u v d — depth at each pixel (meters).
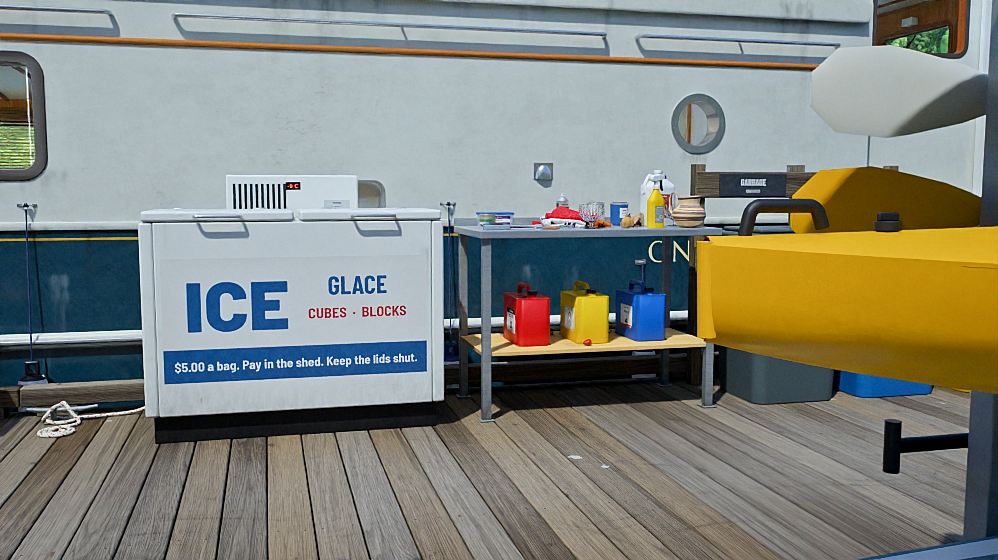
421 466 3.540
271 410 3.874
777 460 3.586
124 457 3.619
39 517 2.958
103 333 4.612
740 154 5.417
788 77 5.445
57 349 4.587
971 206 1.722
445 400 4.601
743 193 4.888
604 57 5.137
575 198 5.188
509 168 5.075
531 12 5.019
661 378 4.937
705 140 5.439
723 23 5.307
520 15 5.006
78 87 4.493
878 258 1.022
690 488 3.247
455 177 5.004
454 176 5.003
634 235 4.248
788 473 3.422
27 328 4.543
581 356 5.292
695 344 4.415
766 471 3.442
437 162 4.972
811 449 3.752
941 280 1.012
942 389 4.855
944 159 6.017
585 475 3.395
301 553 2.665
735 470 3.455
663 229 4.282
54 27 4.440
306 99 4.768
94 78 4.507
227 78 4.661
